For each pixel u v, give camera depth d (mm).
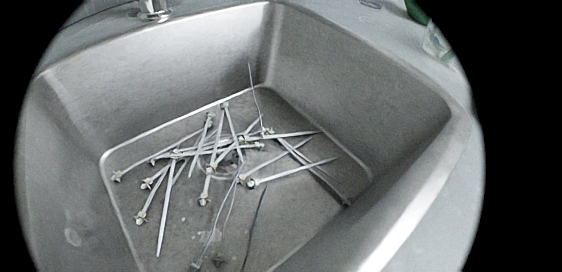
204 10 270
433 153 146
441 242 110
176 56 281
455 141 156
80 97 237
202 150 315
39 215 116
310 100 355
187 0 301
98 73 232
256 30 327
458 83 221
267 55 371
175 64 288
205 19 266
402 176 134
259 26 324
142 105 302
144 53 251
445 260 104
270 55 370
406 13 366
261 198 287
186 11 273
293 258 202
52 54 213
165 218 260
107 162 307
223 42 309
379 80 243
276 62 376
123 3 298
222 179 301
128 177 295
